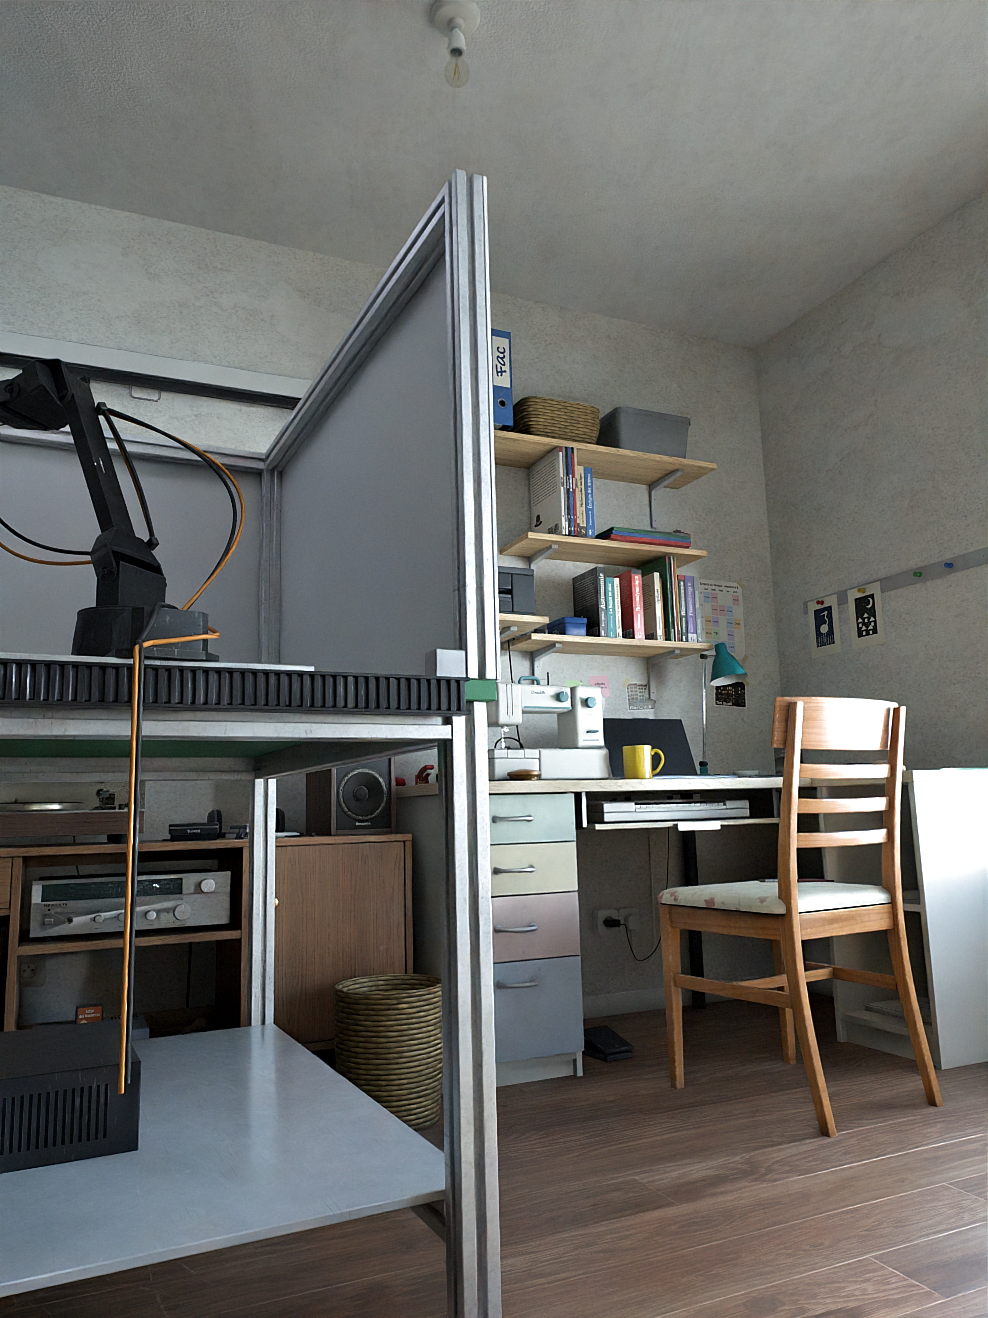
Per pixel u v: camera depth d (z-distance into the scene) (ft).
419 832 8.362
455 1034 3.639
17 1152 3.985
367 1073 6.680
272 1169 3.913
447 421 4.498
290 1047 5.997
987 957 8.308
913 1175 5.684
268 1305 4.378
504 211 9.761
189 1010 8.355
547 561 10.967
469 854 3.796
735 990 7.164
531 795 8.187
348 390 5.960
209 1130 4.430
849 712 7.139
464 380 4.058
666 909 7.783
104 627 3.696
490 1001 3.699
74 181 9.120
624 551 10.723
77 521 6.857
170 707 3.220
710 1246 4.840
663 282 11.162
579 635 10.310
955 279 9.937
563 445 10.372
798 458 11.968
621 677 11.129
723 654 10.633
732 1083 7.680
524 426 10.376
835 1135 6.390
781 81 8.115
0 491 6.663
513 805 8.102
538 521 10.742
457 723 3.825
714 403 12.391
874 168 9.262
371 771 8.396
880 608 10.642
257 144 8.691
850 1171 5.774
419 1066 6.745
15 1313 4.371
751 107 8.407
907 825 9.669
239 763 6.906
